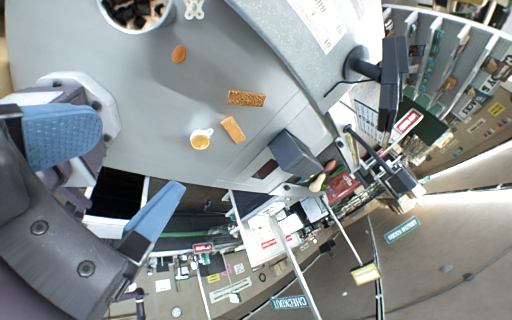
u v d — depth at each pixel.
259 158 0.650
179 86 0.296
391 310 1.003
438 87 0.725
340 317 1.529
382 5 0.722
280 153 0.538
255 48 0.289
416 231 2.546
